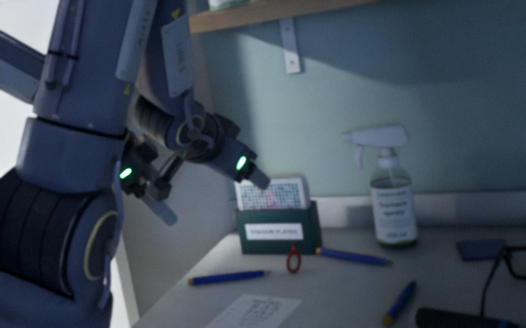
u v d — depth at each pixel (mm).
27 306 698
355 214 1356
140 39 679
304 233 1272
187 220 1574
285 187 1274
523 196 1199
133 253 1675
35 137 678
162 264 1641
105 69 664
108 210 689
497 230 1216
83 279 684
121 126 693
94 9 656
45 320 695
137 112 907
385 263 1171
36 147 677
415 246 1222
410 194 1204
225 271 1289
